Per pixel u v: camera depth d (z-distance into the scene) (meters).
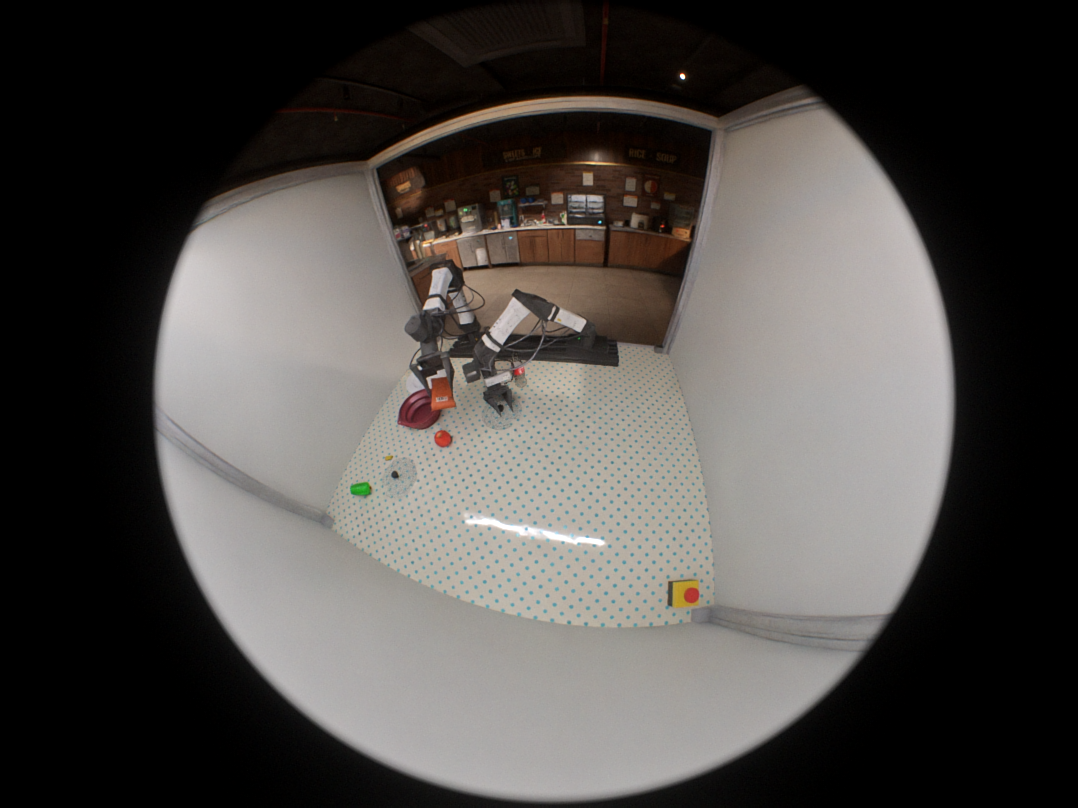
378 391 0.838
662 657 0.192
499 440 0.739
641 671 0.161
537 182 3.380
